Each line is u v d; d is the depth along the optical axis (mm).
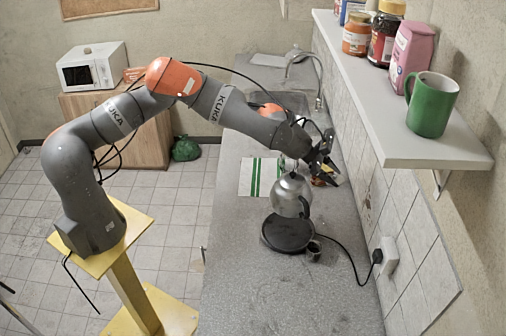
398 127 576
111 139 1031
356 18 758
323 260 1189
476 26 534
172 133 3114
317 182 1457
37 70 2660
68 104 2441
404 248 891
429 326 705
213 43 2570
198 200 2672
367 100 646
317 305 1056
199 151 3051
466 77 592
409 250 857
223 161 1603
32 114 2975
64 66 2261
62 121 3043
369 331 977
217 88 1046
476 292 543
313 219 1335
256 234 1280
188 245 2343
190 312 1946
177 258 2258
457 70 624
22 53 2534
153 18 2419
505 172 482
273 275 1145
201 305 1055
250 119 1030
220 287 1108
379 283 1071
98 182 1126
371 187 1198
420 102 523
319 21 1050
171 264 2220
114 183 2812
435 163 514
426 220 769
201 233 2425
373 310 1033
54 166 918
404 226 900
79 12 2327
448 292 635
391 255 924
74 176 949
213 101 1040
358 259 1189
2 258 2156
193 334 1850
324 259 1192
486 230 532
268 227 1285
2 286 1852
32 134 3139
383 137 552
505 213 479
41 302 1924
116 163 2845
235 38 2543
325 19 1071
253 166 1574
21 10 2267
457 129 579
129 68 2447
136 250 2297
